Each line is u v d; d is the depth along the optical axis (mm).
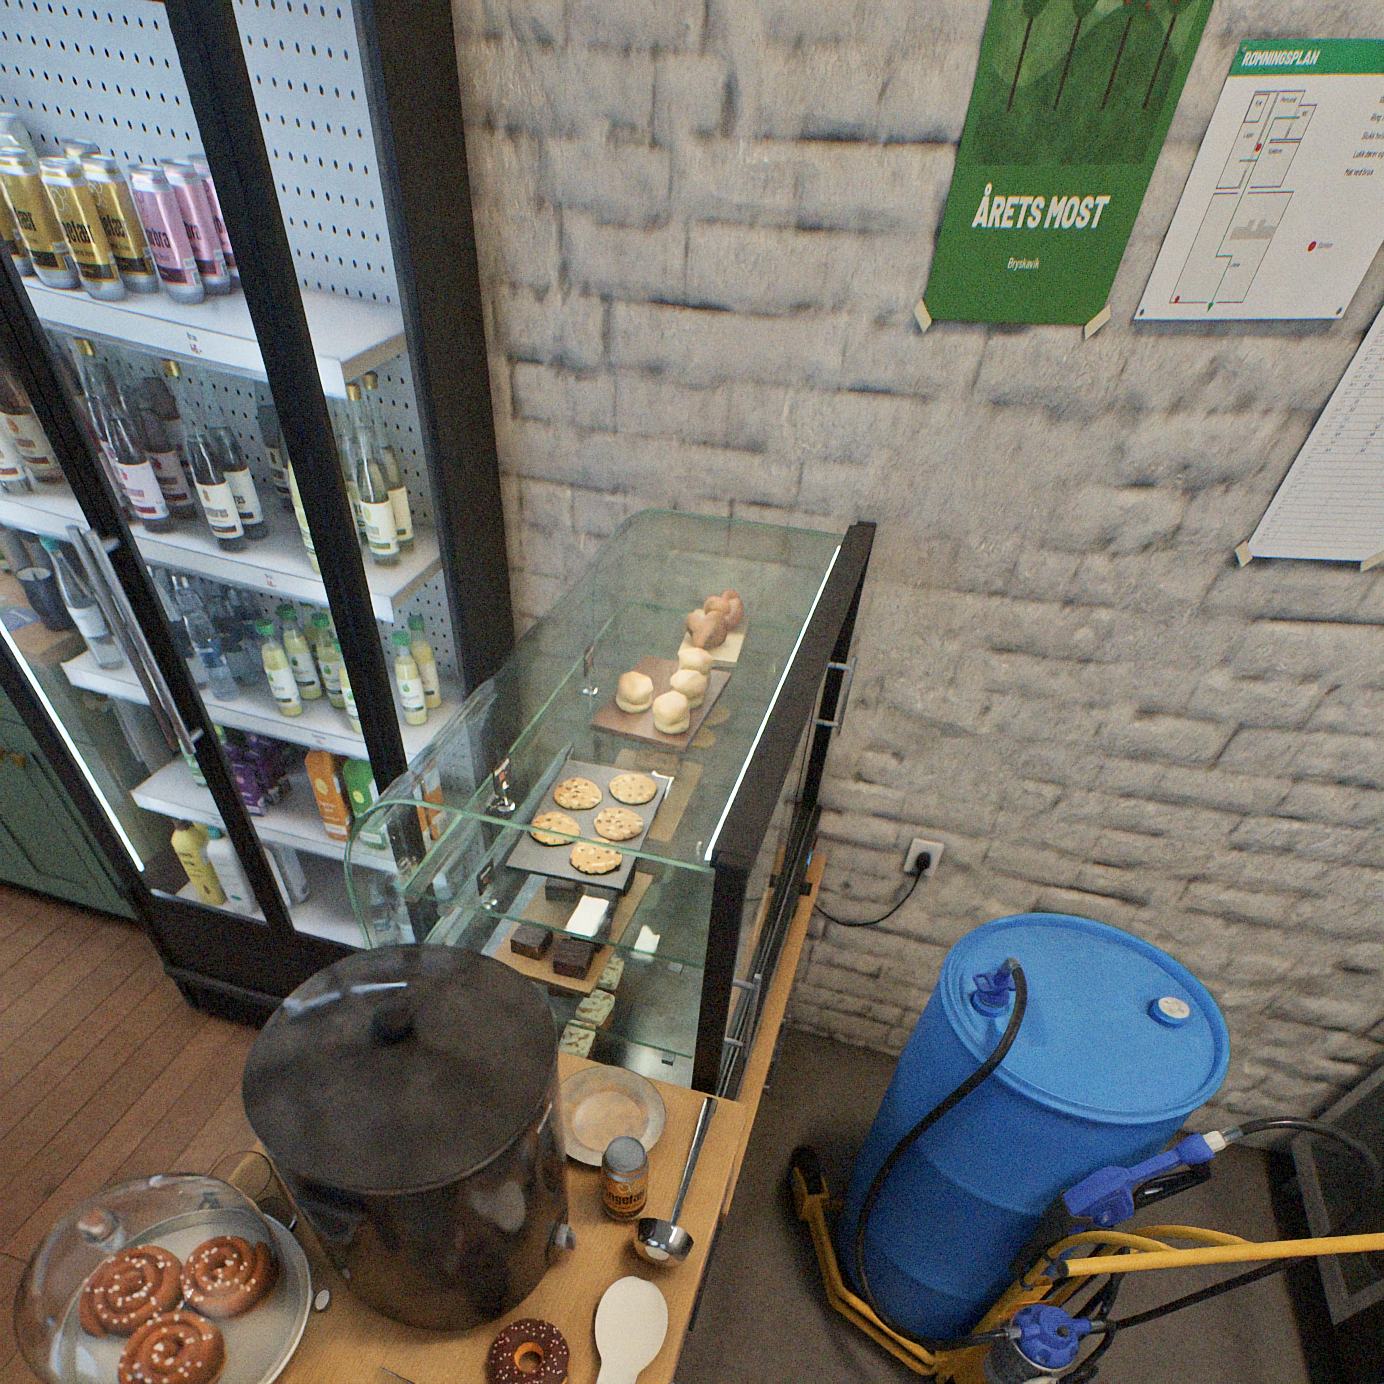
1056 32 1164
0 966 2682
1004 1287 1624
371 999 805
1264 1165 2312
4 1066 2432
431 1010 796
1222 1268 2113
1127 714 1660
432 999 806
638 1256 1031
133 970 2692
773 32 1240
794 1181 2129
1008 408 1410
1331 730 1593
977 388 1403
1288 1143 2303
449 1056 762
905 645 1695
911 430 1462
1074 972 1376
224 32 981
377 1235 770
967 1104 1345
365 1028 779
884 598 1647
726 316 1441
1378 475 1347
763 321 1432
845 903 2192
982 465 1466
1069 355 1345
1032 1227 1443
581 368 1559
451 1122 727
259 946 2198
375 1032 775
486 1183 749
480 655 1794
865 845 2050
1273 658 1533
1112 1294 1405
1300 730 1604
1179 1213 2211
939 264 1323
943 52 1204
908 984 2324
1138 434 1384
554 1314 981
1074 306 1311
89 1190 2183
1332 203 1193
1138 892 1910
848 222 1328
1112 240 1261
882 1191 1667
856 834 2032
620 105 1330
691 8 1249
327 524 1314
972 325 1360
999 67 1195
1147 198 1231
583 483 1683
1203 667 1579
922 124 1245
